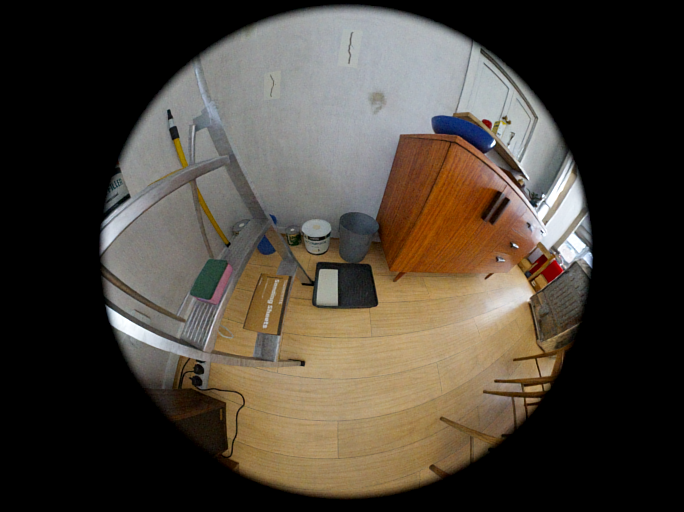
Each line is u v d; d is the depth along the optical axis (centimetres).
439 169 27.7
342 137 52.0
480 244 46.6
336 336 54.2
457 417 22.1
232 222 76.6
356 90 34.2
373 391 37.6
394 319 62.9
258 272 70.9
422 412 28.5
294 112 40.6
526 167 37.4
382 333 57.2
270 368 38.6
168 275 28.6
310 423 25.4
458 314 66.0
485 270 66.4
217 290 17.9
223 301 18.8
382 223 74.3
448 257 53.4
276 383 34.8
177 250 34.1
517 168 37.3
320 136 51.1
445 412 26.0
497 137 28.5
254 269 71.8
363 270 77.9
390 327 59.7
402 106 38.2
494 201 28.6
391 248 60.0
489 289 83.8
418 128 45.3
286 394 32.5
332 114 43.1
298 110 40.1
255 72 20.3
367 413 30.4
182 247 37.1
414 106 37.1
